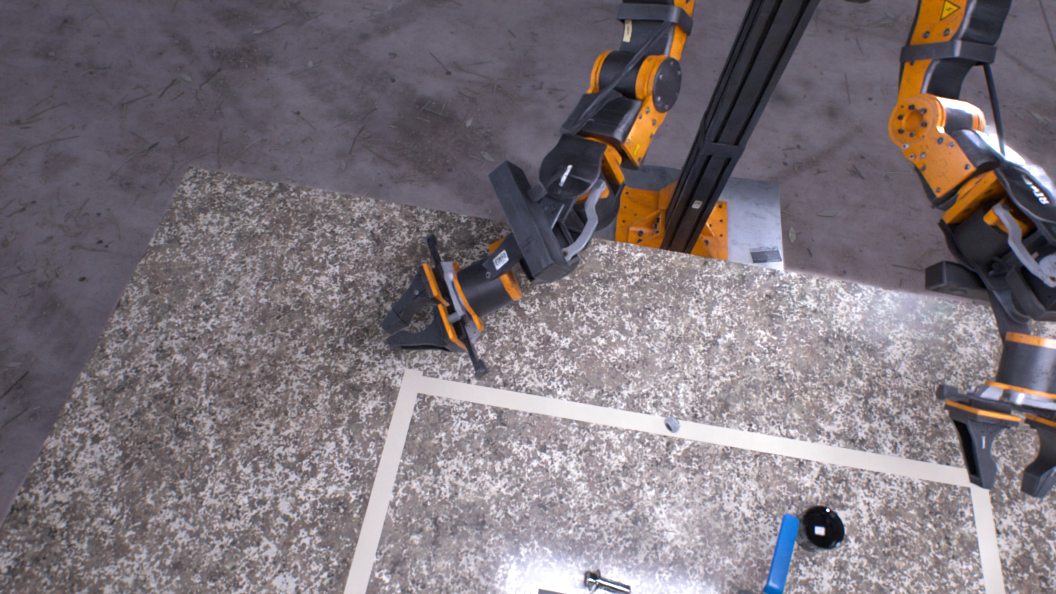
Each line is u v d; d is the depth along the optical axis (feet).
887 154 6.846
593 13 7.546
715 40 7.470
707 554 2.593
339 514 2.573
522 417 2.800
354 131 6.533
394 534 2.552
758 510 2.684
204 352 2.842
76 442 2.634
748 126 3.129
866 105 7.152
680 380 2.924
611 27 7.458
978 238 2.194
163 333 2.870
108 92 6.559
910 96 2.352
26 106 6.414
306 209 3.210
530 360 2.922
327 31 7.142
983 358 3.073
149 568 2.443
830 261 6.186
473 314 2.290
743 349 3.015
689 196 3.685
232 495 2.580
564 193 2.194
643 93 2.287
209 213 3.164
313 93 6.725
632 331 3.020
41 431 5.007
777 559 2.347
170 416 2.706
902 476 2.789
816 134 6.911
